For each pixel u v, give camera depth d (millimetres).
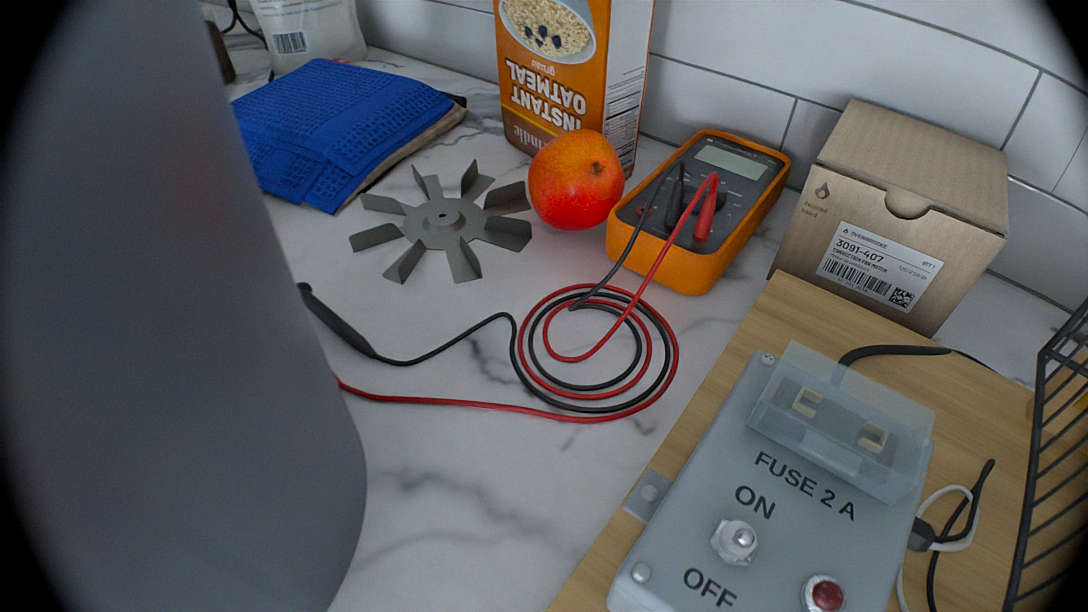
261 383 144
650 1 338
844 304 315
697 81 433
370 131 448
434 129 489
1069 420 234
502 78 446
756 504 180
